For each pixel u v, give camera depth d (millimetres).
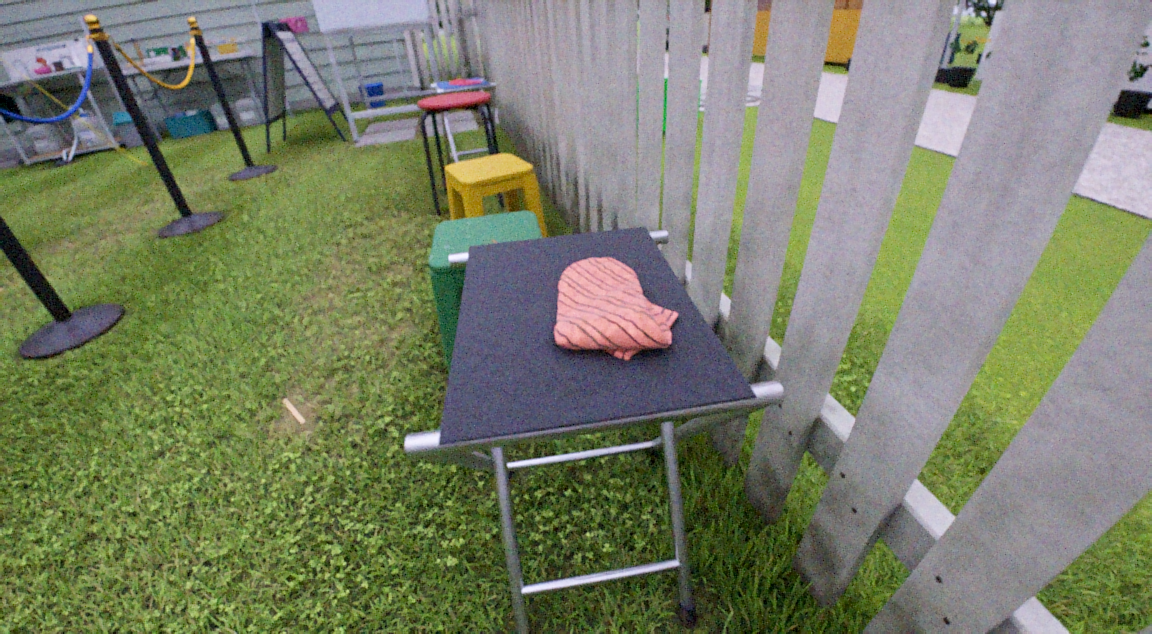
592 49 981
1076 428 246
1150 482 212
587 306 420
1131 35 192
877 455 413
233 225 1954
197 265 1627
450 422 324
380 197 2166
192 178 2811
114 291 1505
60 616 600
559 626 592
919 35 295
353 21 2905
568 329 381
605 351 386
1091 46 205
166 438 895
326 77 4836
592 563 648
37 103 4116
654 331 357
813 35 387
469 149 2819
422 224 1806
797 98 424
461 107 1690
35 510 751
